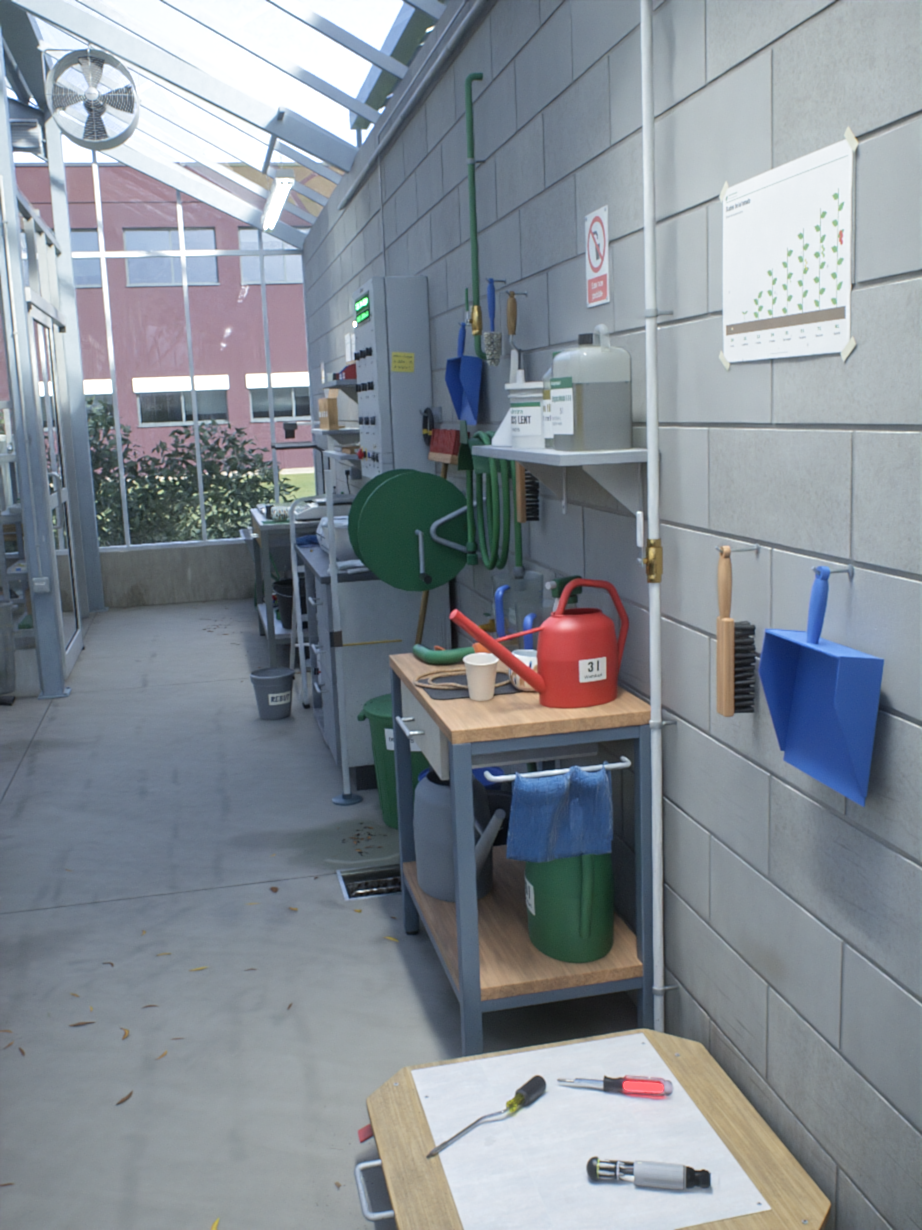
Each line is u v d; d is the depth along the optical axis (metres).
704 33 2.064
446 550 3.919
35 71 7.683
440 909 2.915
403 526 3.873
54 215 8.608
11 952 3.260
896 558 1.617
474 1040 2.523
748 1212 1.891
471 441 3.464
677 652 2.410
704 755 2.316
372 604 4.439
